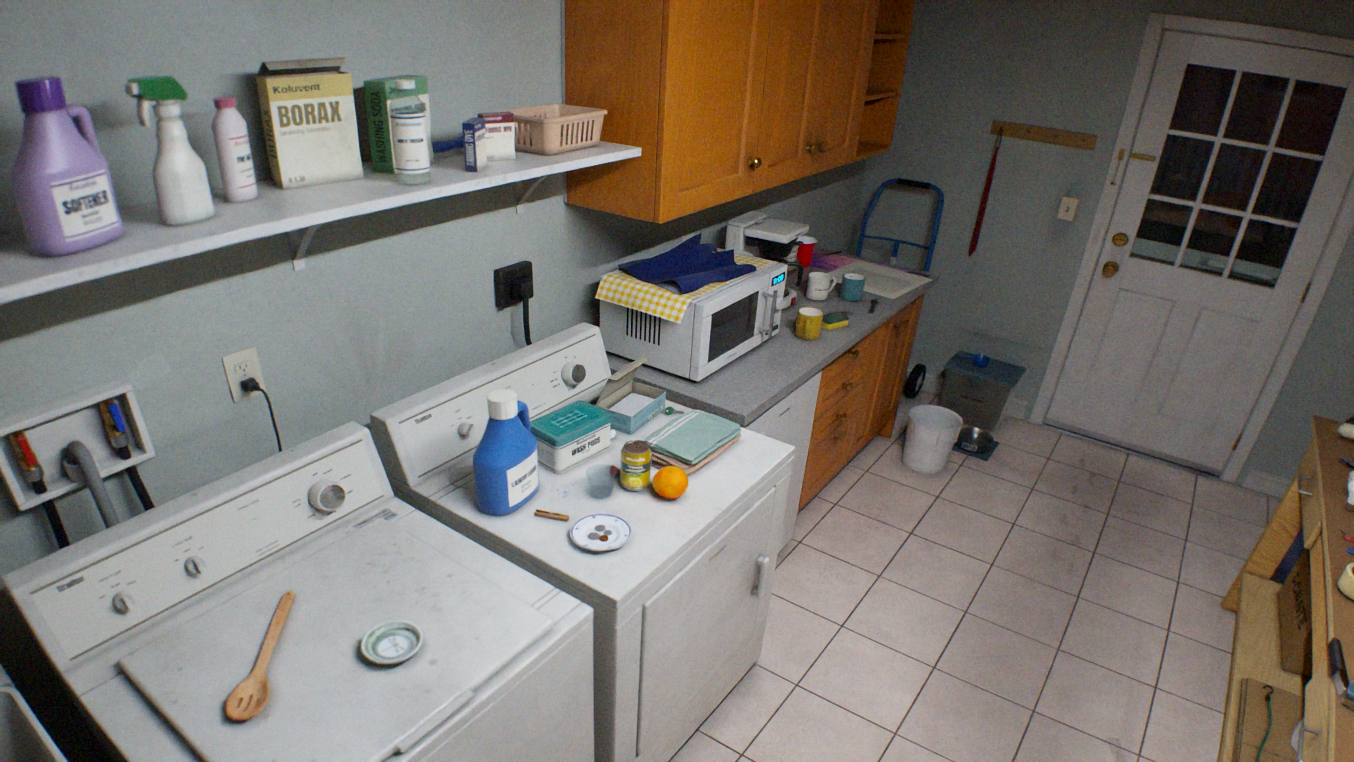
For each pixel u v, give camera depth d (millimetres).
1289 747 1780
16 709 1154
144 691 1098
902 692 2238
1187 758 1999
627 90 1832
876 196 3597
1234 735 1855
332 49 1423
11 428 1132
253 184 1265
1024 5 3085
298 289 1543
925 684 2268
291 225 1179
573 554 1486
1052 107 3185
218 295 1408
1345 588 1475
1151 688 2243
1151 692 2228
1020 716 2155
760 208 3032
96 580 1178
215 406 1476
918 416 3384
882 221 3831
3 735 1150
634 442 1671
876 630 2471
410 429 1654
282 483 1435
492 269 1967
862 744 2066
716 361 2205
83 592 1162
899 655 2373
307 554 1447
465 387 1766
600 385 2121
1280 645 2152
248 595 1305
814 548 2842
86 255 991
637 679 1575
